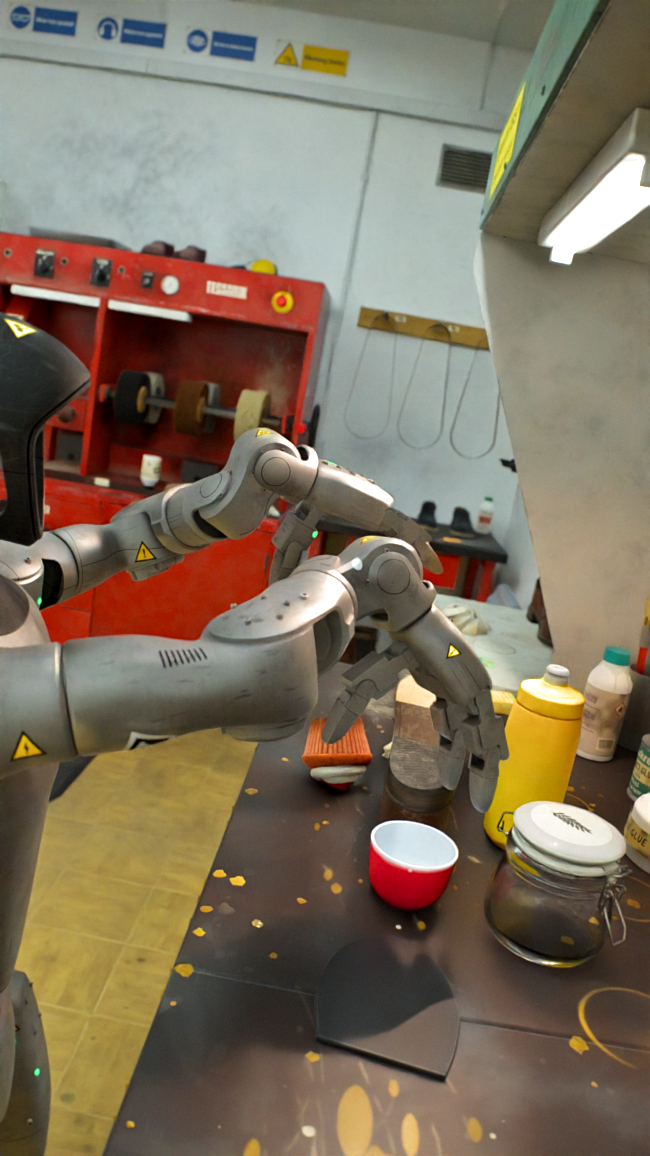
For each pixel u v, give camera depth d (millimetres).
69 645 460
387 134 3251
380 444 3526
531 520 1210
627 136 606
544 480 1196
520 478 1198
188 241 3389
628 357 1151
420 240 3334
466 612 1665
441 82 3195
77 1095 1484
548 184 843
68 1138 1393
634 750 1172
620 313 1139
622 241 1023
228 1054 520
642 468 1184
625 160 622
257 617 491
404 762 783
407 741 819
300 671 481
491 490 3540
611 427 1174
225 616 497
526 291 1140
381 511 783
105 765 2748
